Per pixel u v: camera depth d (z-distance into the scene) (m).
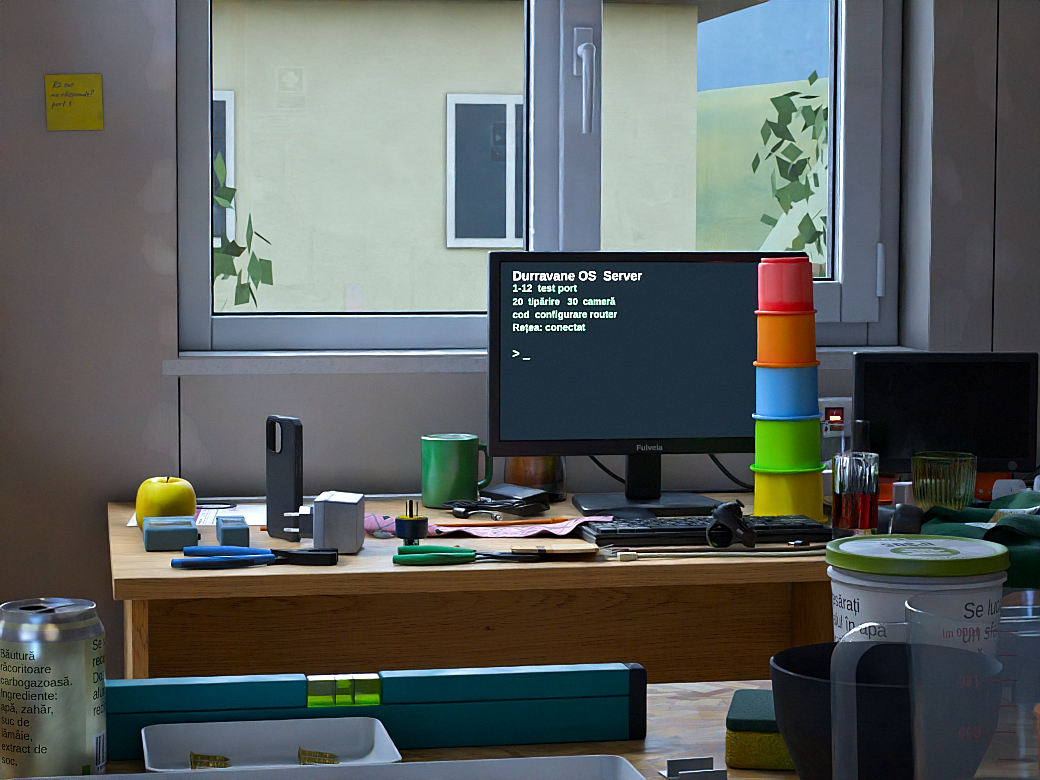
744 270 3.090
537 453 3.055
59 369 3.142
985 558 1.562
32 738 1.310
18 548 3.148
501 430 3.042
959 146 3.365
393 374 3.230
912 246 3.443
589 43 3.308
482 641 3.177
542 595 3.189
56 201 3.125
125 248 3.147
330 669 3.139
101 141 3.130
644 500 3.098
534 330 3.041
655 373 3.077
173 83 3.143
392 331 3.351
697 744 1.492
